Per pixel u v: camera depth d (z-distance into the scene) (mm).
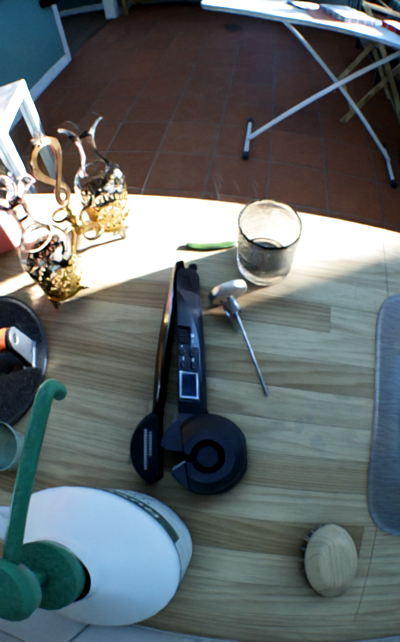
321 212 1696
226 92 2166
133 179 1854
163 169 1868
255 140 1930
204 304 526
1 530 260
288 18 1040
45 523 237
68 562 186
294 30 1229
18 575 139
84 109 2203
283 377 478
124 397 482
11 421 467
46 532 227
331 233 562
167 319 472
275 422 457
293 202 1727
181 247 566
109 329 521
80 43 2833
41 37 2101
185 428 412
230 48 2499
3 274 575
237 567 389
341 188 1757
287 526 404
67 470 448
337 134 1944
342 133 1949
